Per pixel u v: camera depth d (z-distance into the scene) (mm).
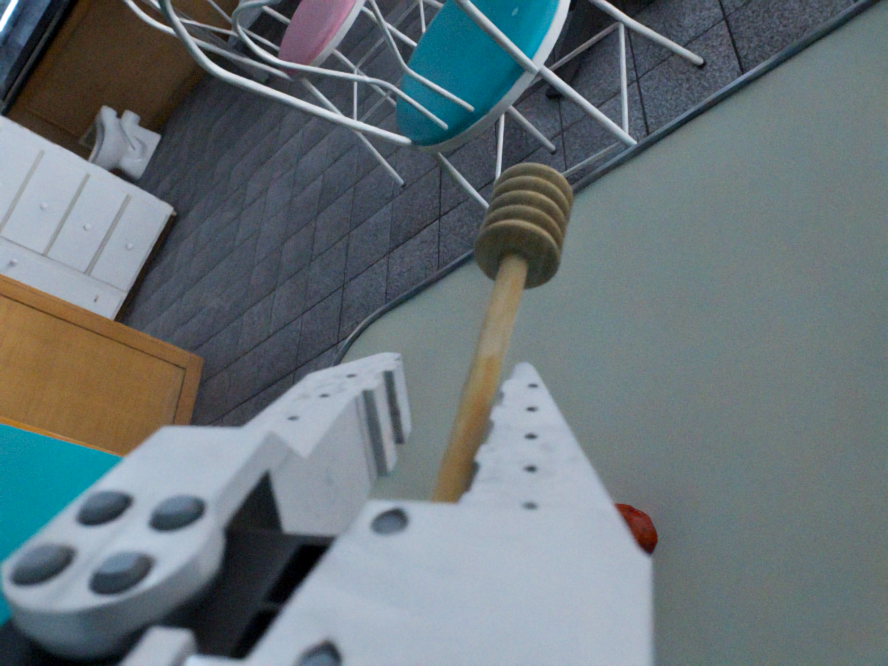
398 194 2230
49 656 78
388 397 150
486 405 148
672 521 300
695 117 381
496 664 65
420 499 417
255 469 98
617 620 72
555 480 102
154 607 76
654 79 1592
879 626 234
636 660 70
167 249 3809
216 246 3263
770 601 260
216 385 2651
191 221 3696
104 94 4964
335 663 68
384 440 143
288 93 3385
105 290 3792
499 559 78
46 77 4860
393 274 2062
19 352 2377
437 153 1330
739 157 349
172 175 4362
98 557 80
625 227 385
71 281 3694
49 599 75
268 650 70
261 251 2851
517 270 172
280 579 86
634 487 319
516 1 1189
